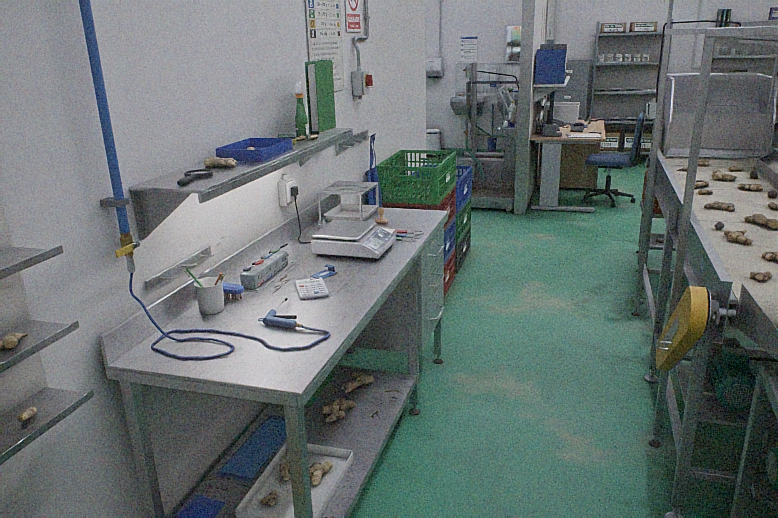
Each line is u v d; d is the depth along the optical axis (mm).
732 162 3720
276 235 2684
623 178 7644
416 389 2949
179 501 2217
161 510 1970
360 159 3755
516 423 2908
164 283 2046
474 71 6837
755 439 1831
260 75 2542
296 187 2782
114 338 1776
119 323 1807
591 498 2429
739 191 3061
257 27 2492
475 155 7164
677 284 2469
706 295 1840
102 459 1829
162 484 2115
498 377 3301
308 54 2959
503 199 6325
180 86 2050
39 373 1560
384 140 4177
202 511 2096
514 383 3241
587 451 2701
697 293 1849
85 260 1709
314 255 2607
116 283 1831
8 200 1465
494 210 6420
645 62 8009
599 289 4387
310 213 3007
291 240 2809
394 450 2743
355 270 2426
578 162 7029
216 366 1739
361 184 3156
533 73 6038
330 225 2688
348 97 3493
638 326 3824
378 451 2399
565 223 5918
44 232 1571
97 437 1803
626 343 3621
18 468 1548
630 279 4547
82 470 1756
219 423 2436
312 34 2960
